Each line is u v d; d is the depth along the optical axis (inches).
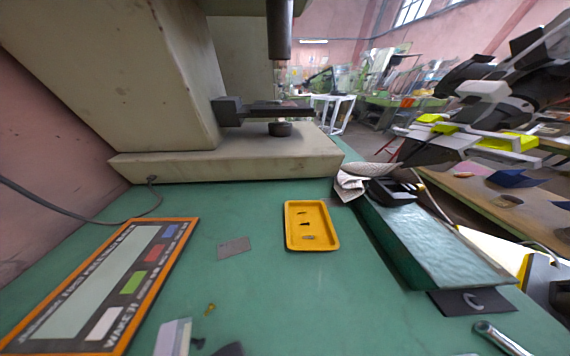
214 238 10.08
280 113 13.22
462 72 9.03
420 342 6.09
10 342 5.86
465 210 46.21
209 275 8.18
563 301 8.88
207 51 13.06
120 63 8.46
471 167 54.61
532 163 6.21
